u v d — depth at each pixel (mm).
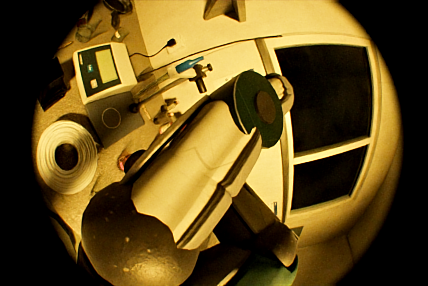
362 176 547
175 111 644
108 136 271
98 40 201
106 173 258
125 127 334
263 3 288
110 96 281
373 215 469
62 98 133
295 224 897
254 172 710
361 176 550
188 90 575
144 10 364
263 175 706
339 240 910
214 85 535
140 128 415
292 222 887
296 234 974
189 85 562
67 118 156
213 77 521
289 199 807
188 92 580
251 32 383
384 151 361
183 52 486
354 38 214
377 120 348
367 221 541
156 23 413
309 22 274
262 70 458
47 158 81
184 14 379
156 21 407
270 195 772
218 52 460
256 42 394
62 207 103
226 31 403
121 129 318
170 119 602
